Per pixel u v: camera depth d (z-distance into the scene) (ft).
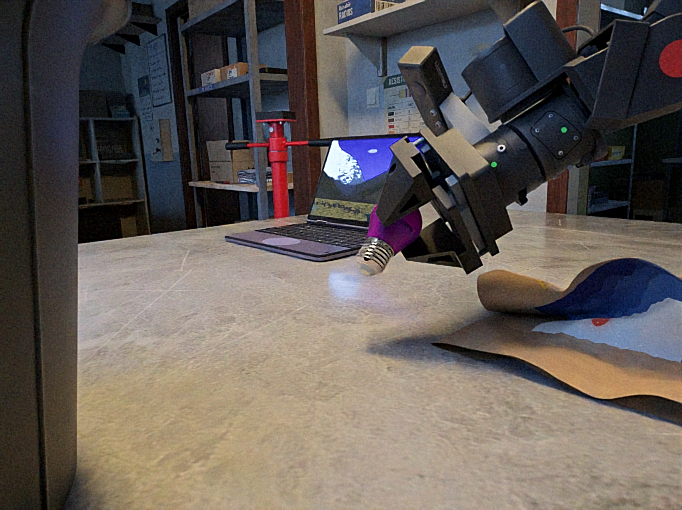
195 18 8.424
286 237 2.933
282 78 7.550
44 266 0.654
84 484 0.853
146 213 15.994
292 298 1.871
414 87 1.540
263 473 0.865
